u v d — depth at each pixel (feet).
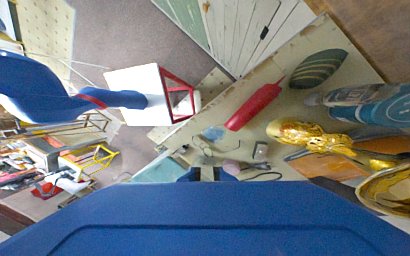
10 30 4.010
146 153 6.079
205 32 1.922
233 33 1.368
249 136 0.968
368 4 0.511
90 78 4.424
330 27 0.539
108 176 9.565
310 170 0.752
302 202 0.185
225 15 1.202
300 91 0.702
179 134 1.190
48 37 3.977
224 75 3.023
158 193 0.223
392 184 0.318
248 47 1.388
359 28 0.552
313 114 0.747
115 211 0.177
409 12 0.493
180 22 2.402
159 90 1.631
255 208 0.174
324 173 0.707
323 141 0.485
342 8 0.536
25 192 10.582
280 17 0.803
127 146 6.250
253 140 0.977
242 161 1.138
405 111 0.460
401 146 0.572
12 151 4.391
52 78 0.814
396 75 0.597
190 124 1.079
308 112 0.750
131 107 1.626
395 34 0.533
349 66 0.588
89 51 3.810
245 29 1.160
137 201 0.200
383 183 0.322
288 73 0.673
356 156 0.365
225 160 1.167
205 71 3.112
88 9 3.130
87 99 1.059
